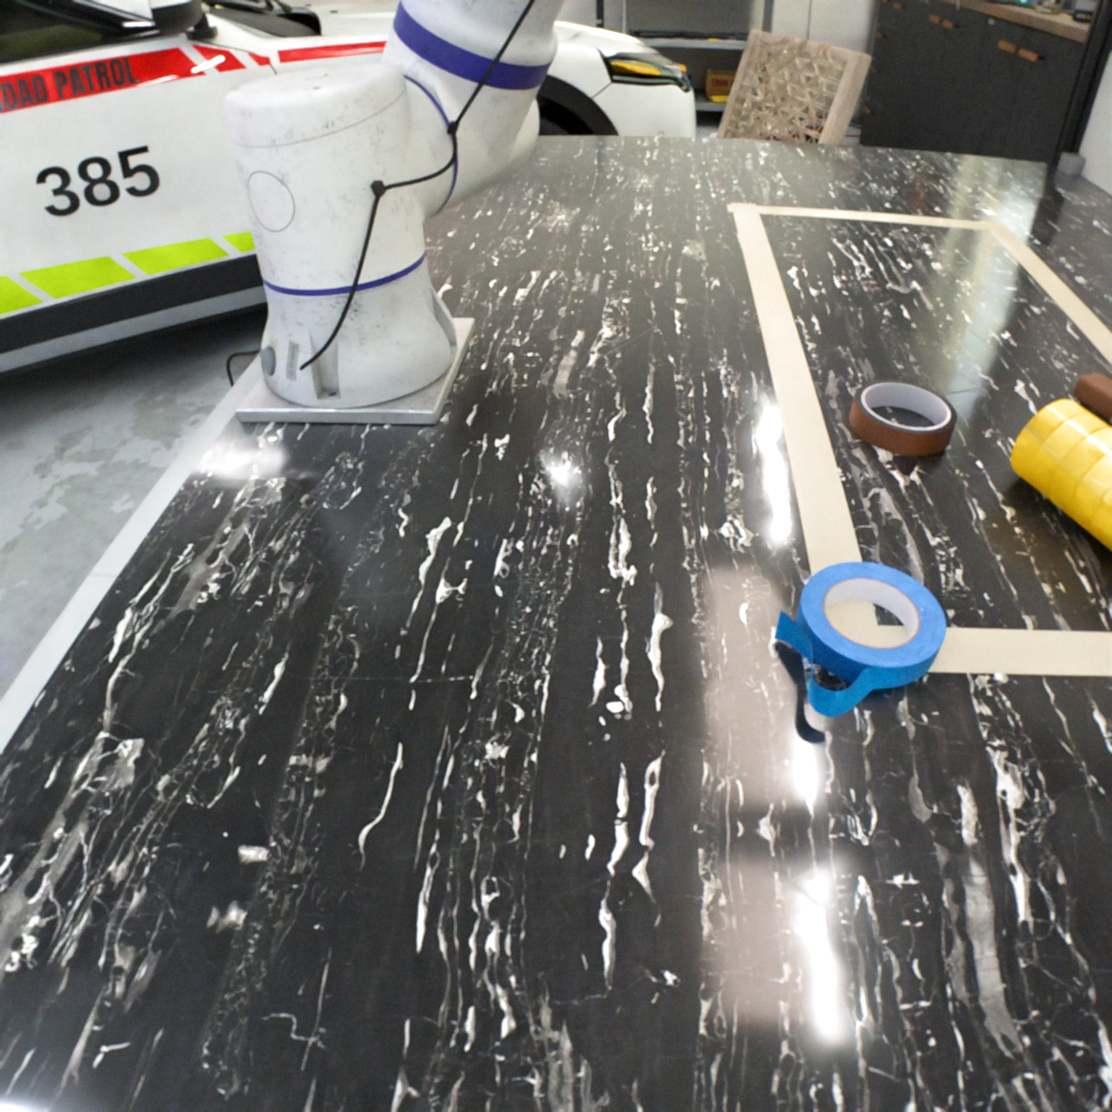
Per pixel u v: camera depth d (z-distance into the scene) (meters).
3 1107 0.311
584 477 0.658
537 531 0.608
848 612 0.531
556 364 0.806
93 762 0.459
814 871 0.394
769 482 0.644
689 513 0.618
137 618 0.553
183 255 1.994
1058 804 0.410
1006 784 0.423
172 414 2.186
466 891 0.395
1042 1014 0.327
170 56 1.690
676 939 0.371
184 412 2.189
